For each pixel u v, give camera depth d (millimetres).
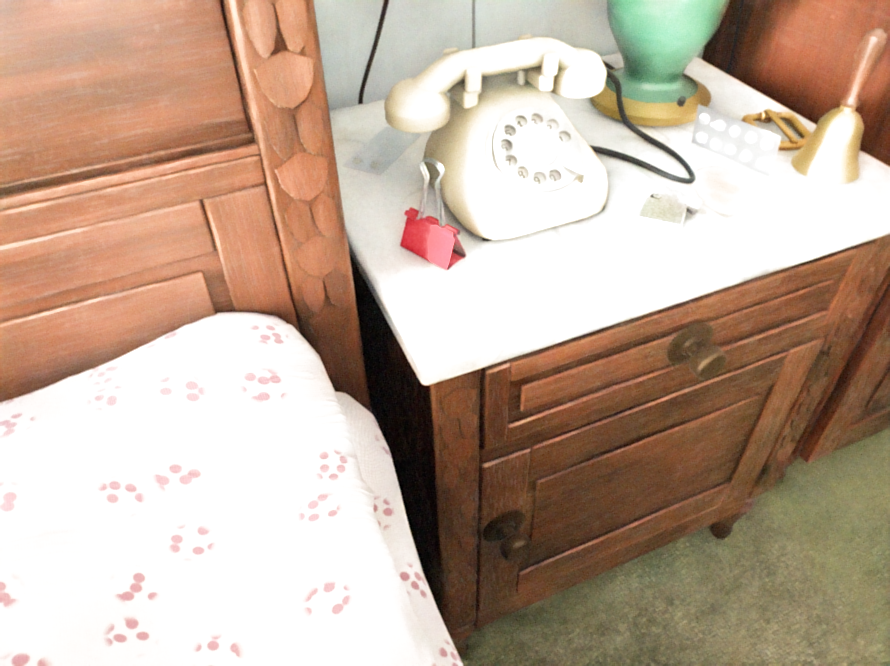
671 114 719
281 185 429
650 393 657
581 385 595
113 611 323
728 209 616
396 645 344
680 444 751
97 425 387
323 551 381
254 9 359
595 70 612
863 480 1115
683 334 602
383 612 359
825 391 926
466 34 814
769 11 834
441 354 489
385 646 343
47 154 386
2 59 349
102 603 324
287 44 377
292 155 421
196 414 405
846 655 916
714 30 684
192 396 412
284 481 401
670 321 586
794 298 648
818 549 1028
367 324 692
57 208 386
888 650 920
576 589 989
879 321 819
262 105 394
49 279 410
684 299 553
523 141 573
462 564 711
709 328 613
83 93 374
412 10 770
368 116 755
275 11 364
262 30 365
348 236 597
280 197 435
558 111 603
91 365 460
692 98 733
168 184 403
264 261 463
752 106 762
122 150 402
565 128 586
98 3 351
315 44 384
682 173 661
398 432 705
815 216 607
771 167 649
